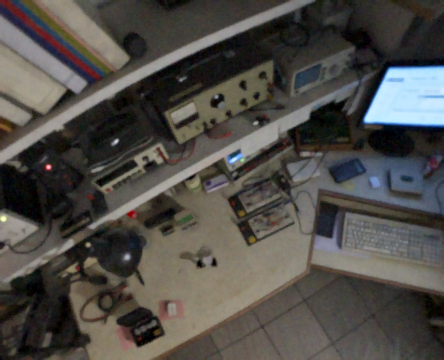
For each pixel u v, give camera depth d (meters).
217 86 0.579
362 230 0.986
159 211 1.100
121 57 0.388
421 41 1.082
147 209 1.113
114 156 0.610
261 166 1.073
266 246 0.971
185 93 0.571
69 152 0.771
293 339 1.476
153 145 0.603
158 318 0.919
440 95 0.730
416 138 0.972
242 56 0.596
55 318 1.023
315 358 1.413
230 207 1.055
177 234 1.046
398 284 0.911
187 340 0.883
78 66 0.370
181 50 0.406
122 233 0.655
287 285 0.906
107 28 0.410
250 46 0.609
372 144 1.051
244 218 1.028
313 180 1.043
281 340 1.486
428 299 1.418
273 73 0.627
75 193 0.701
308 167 1.043
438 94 0.728
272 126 0.699
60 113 0.389
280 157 1.109
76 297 1.009
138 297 0.971
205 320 0.902
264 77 0.606
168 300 0.950
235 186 1.088
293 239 0.964
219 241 1.008
